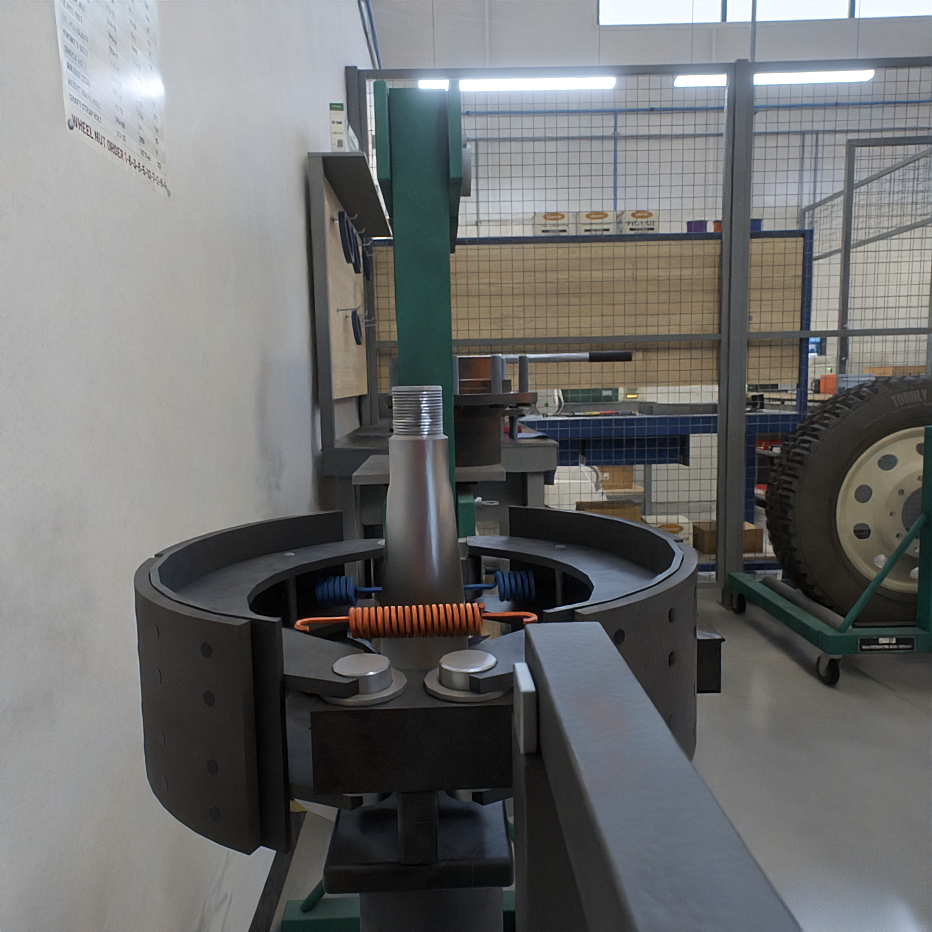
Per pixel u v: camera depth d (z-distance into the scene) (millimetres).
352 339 2843
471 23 6129
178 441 1083
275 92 1821
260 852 1498
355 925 1503
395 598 548
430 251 1364
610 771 172
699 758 2184
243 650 396
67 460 765
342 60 3192
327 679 391
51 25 766
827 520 2964
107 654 845
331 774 385
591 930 158
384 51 6134
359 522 3346
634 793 163
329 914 1510
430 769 387
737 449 3502
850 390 3074
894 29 6223
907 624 2702
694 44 6192
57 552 742
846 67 3346
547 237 3448
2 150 671
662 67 3318
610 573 590
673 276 3494
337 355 2417
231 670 398
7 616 657
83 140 823
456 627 436
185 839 1081
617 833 149
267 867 1553
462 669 395
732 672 2806
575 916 237
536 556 656
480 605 445
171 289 1073
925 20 6217
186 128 1162
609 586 553
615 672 229
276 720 401
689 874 137
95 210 845
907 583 3037
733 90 3336
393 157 1345
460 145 1317
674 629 451
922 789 2014
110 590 855
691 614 480
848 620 2636
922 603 2649
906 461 2945
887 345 6502
